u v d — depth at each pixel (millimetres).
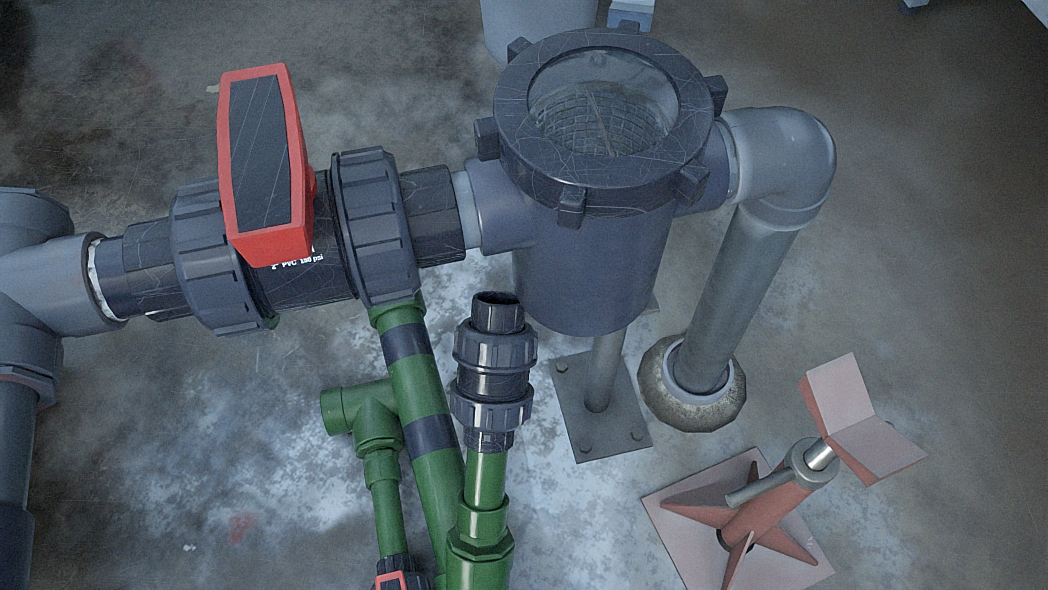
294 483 930
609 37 525
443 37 1348
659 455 941
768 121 556
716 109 518
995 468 926
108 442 961
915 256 1090
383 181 506
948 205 1137
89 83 1300
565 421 960
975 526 891
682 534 885
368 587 865
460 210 531
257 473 937
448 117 1246
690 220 1129
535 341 702
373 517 907
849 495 912
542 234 540
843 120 1230
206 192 507
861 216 1128
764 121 554
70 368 1016
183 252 484
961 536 885
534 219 533
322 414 915
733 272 716
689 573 862
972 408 967
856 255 1092
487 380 690
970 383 986
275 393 993
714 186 551
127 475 938
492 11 1210
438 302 1061
